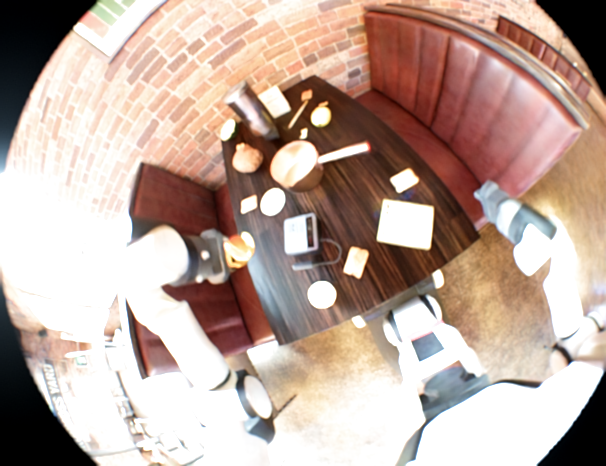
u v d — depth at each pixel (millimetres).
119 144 564
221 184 1315
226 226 1149
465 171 707
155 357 394
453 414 100
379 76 857
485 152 518
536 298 633
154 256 155
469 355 240
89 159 448
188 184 1052
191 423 618
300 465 815
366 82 1005
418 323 449
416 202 488
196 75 565
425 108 716
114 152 571
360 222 534
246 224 687
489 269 887
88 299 1321
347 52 757
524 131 276
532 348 516
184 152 915
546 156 225
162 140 754
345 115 663
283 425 1044
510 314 724
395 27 444
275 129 709
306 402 1069
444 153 766
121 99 384
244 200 725
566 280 98
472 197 671
